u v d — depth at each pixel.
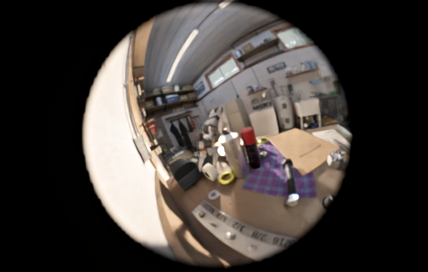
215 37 1.206
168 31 0.562
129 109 0.216
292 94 1.403
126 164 0.090
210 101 3.450
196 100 4.024
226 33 1.097
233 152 0.202
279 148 0.257
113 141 0.069
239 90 2.422
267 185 0.155
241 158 0.208
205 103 3.703
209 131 0.282
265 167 0.218
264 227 0.064
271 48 1.063
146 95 1.994
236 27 0.856
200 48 1.551
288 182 0.113
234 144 0.198
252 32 0.926
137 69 0.553
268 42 0.874
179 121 3.154
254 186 0.173
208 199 0.185
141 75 0.736
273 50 1.070
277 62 1.225
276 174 0.169
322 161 0.086
